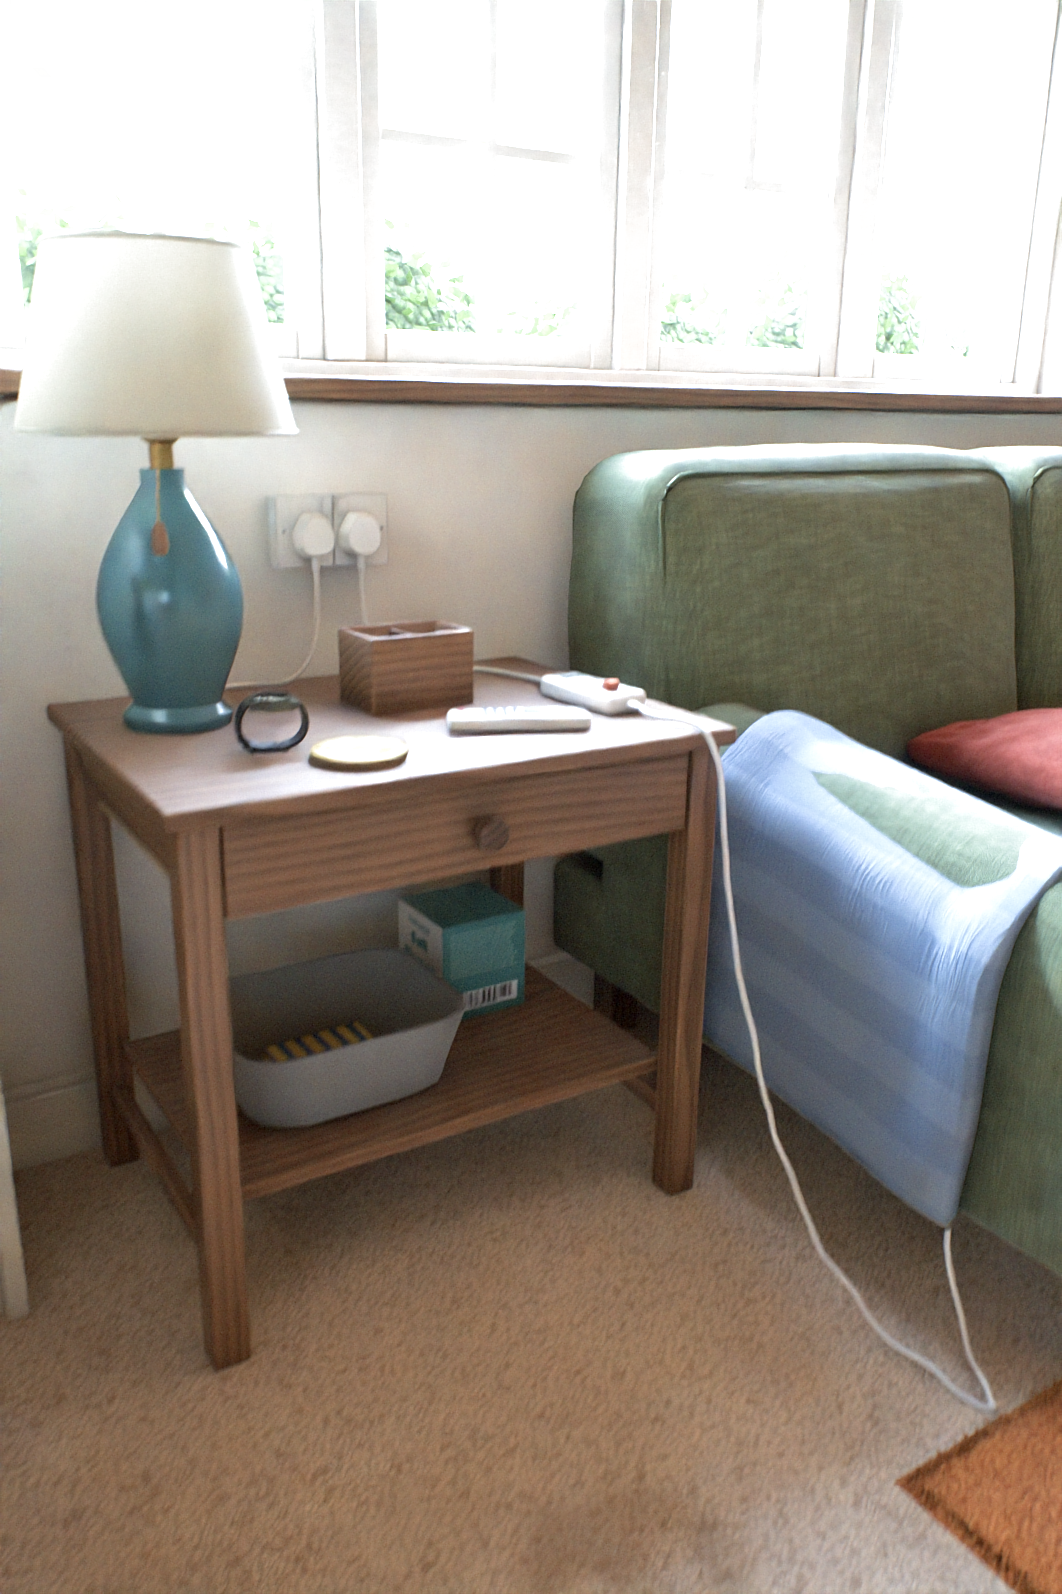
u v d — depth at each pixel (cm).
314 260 173.4
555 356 197.2
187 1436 114.7
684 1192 151.5
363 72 170.4
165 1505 107.5
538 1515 107.0
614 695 138.2
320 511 150.7
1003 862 119.6
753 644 158.9
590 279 198.0
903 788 133.2
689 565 154.6
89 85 154.5
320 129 168.7
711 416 181.7
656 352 206.7
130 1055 148.0
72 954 151.9
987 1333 129.0
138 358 111.6
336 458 153.4
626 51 188.9
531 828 125.7
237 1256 119.8
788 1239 143.2
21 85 150.6
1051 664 192.1
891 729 171.4
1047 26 233.7
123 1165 155.3
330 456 153.0
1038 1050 115.0
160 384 112.2
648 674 157.8
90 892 143.9
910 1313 131.7
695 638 155.4
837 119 214.4
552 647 177.4
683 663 156.0
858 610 167.4
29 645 140.1
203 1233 117.9
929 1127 123.4
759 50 203.4
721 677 156.9
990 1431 115.3
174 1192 131.1
